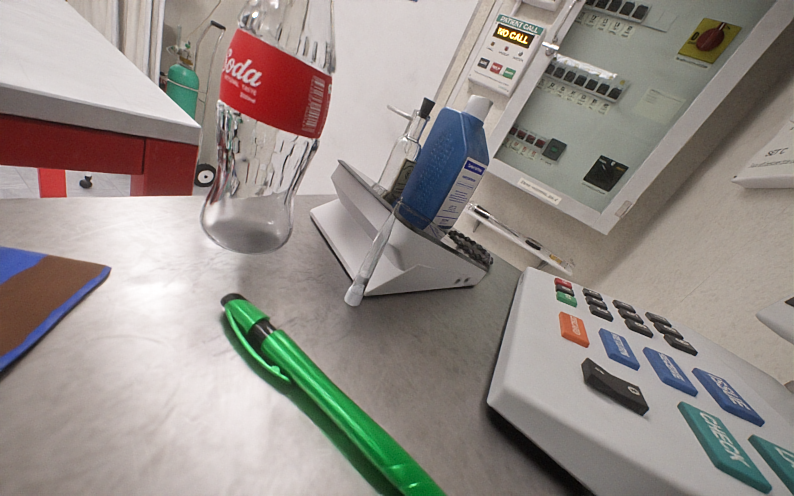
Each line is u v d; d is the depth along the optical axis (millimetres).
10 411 71
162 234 147
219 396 95
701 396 167
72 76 183
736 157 688
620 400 140
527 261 1126
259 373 108
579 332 197
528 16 989
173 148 206
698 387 176
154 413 84
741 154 677
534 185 937
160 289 119
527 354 163
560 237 1056
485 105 325
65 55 210
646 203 919
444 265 213
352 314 160
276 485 82
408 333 168
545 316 219
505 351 175
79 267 109
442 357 164
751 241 479
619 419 131
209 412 90
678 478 109
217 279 138
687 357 213
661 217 853
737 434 142
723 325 425
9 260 100
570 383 147
